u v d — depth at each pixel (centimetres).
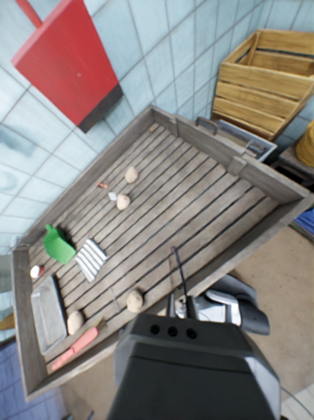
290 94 46.3
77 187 62.2
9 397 139.0
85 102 36.0
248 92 57.7
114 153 60.8
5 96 29.2
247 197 36.5
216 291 82.1
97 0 26.5
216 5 40.2
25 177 46.0
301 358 66.9
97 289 47.1
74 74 29.7
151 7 32.4
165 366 5.9
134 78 43.9
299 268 80.1
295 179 88.2
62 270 57.0
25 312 53.0
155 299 38.3
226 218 37.2
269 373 5.5
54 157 47.4
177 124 46.9
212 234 37.4
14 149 38.1
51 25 21.8
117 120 51.8
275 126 59.1
